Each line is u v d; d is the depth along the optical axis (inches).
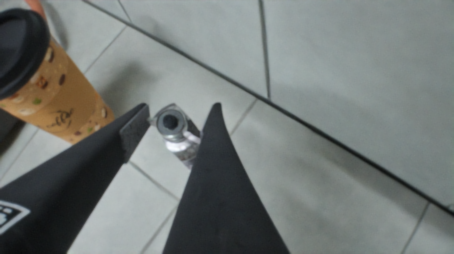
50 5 18.27
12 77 8.44
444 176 9.45
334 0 6.74
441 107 7.15
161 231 12.41
